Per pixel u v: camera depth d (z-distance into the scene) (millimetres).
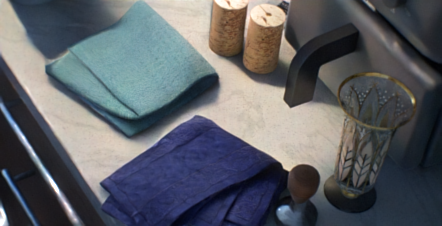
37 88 1184
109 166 1106
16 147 1431
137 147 1131
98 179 1091
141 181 1057
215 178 1066
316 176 1021
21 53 1225
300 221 1055
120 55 1207
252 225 1037
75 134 1136
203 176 1067
